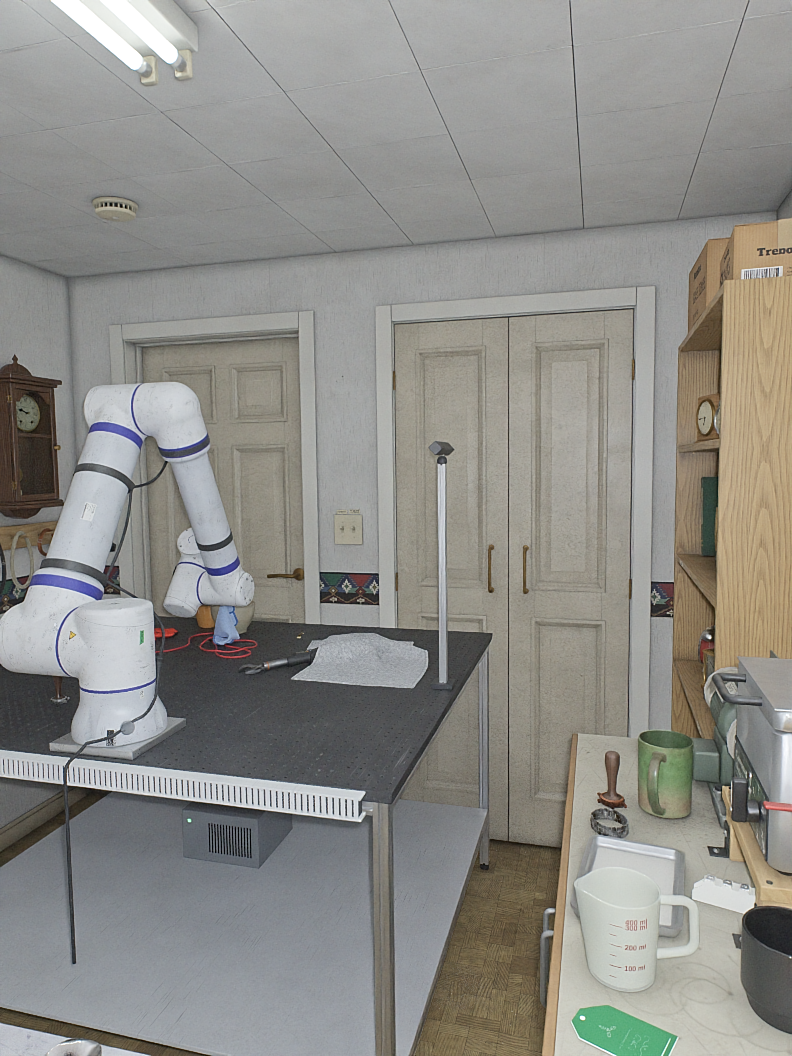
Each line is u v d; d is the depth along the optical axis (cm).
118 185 210.0
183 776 142.4
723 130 179.7
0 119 169.5
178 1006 166.6
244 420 306.0
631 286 252.2
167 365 314.1
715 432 216.9
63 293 309.3
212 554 203.0
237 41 139.5
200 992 171.0
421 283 271.5
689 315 226.6
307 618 293.5
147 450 320.1
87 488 173.5
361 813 134.6
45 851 234.8
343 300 280.1
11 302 282.0
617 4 129.5
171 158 191.9
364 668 213.7
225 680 205.3
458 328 269.4
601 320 255.8
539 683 273.1
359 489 284.6
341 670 212.1
